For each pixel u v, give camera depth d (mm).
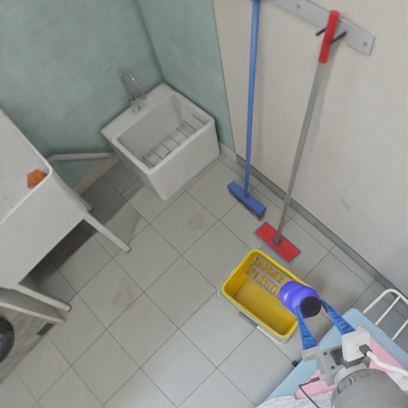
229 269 1923
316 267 1922
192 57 1468
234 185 1935
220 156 2111
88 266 1938
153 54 1699
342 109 1085
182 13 1234
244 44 1158
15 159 1387
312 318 1851
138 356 1807
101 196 2054
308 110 1049
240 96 1473
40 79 1323
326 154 1359
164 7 1279
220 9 1081
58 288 1906
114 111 1798
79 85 1505
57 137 1625
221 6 1064
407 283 1664
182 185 2024
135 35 1525
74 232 1995
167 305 1876
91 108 1663
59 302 1749
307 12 837
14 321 1519
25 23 1091
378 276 1837
